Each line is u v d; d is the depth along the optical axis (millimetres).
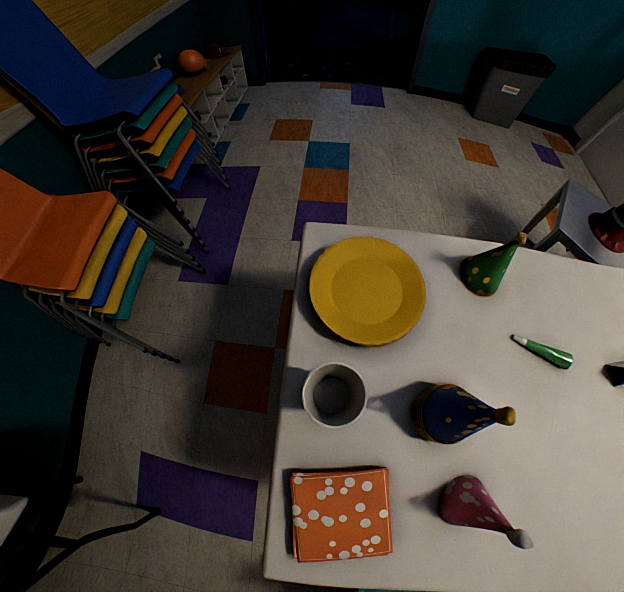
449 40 1561
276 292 1352
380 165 1700
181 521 927
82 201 706
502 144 1863
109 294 799
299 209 1555
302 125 1893
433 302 533
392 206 1557
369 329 483
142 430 1089
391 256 538
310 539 353
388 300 511
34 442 798
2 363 696
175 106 935
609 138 1629
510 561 332
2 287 685
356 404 317
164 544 875
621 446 393
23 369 767
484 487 367
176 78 1490
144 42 1105
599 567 329
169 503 958
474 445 422
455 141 1835
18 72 594
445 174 1675
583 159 1846
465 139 1854
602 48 1471
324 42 2768
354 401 331
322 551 343
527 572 326
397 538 364
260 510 966
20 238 631
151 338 1267
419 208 1552
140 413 1121
